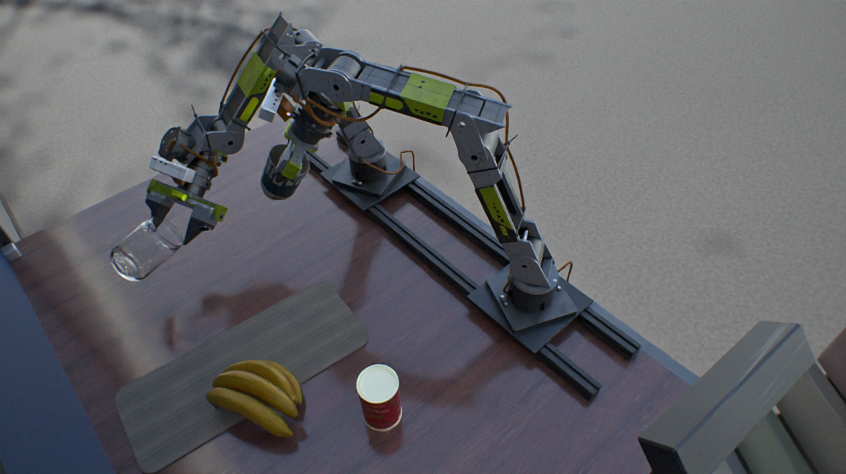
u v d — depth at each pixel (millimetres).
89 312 1233
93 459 901
